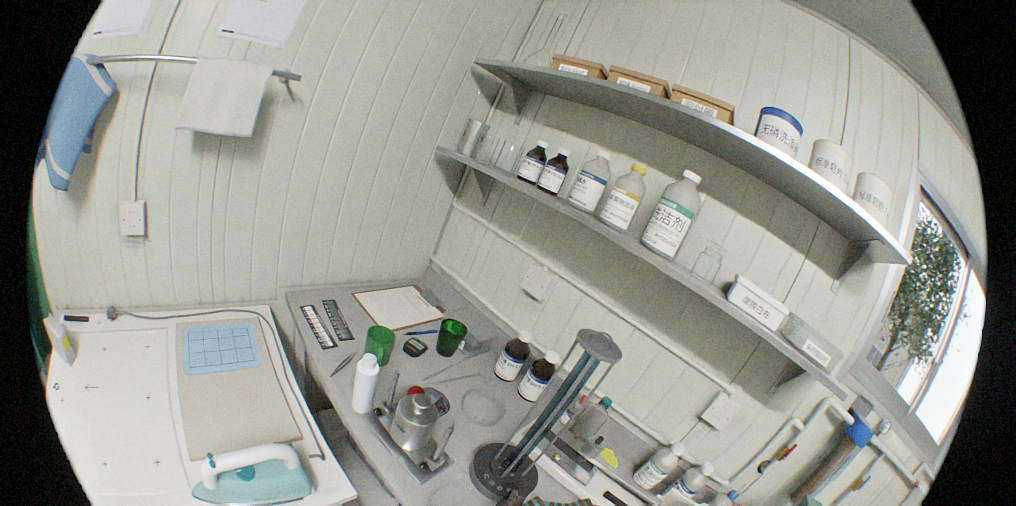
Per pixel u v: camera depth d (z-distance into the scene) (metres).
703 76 0.661
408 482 0.506
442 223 1.273
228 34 0.360
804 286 0.529
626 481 0.584
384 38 0.687
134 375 0.281
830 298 0.473
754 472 0.552
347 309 0.934
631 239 0.699
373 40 0.669
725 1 0.552
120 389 0.218
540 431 0.509
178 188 0.449
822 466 0.362
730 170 0.652
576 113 0.921
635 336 0.828
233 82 0.391
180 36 0.250
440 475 0.555
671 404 0.751
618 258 0.861
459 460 0.613
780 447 0.516
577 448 0.705
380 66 0.735
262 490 0.312
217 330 0.579
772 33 0.483
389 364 0.809
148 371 0.327
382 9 0.622
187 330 0.501
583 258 0.927
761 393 0.587
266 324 0.738
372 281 1.148
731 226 0.661
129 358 0.294
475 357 1.010
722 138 0.534
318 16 0.513
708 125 0.519
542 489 0.606
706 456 0.662
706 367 0.697
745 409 0.611
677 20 0.673
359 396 0.588
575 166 0.933
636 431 0.809
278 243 0.779
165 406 0.310
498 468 0.583
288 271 0.847
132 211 0.326
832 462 0.334
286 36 0.486
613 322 0.870
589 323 0.916
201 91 0.340
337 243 0.951
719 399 0.638
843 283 0.446
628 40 0.786
